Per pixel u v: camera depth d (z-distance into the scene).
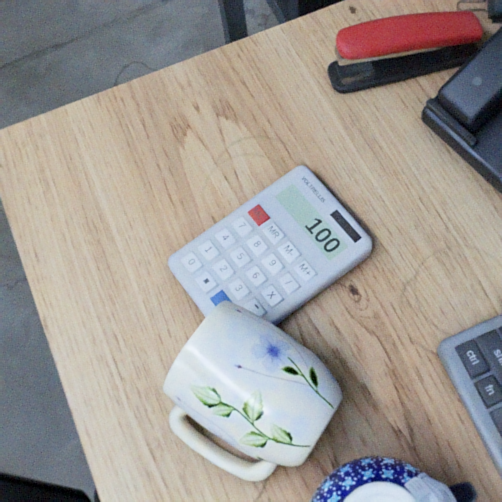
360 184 0.658
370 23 0.669
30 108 1.586
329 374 0.521
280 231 0.615
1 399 1.299
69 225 0.638
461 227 0.639
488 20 0.746
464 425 0.561
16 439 1.268
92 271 0.618
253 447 0.495
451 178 0.661
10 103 1.592
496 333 0.573
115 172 0.663
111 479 0.542
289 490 0.539
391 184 0.658
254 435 0.489
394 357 0.585
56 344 0.589
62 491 0.716
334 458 0.550
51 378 1.317
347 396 0.571
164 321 0.598
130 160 0.668
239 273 0.602
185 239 0.632
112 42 1.671
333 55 0.725
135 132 0.682
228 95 0.702
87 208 0.646
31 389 1.307
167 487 0.540
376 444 0.554
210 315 0.512
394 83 0.710
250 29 1.690
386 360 0.584
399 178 0.661
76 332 0.594
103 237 0.633
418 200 0.651
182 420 0.542
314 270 0.599
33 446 1.262
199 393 0.495
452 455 0.551
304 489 0.539
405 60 0.712
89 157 0.670
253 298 0.590
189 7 1.720
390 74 0.705
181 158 0.670
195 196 0.652
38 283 0.613
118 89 0.705
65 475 1.241
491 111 0.640
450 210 0.646
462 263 0.623
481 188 0.656
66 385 0.574
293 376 0.496
